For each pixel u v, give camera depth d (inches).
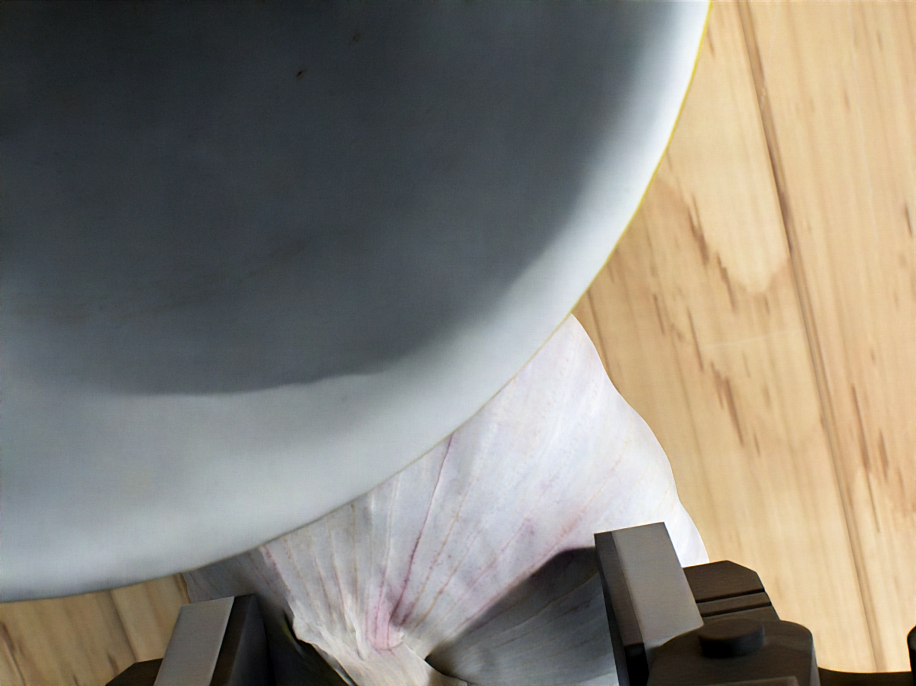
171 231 6.81
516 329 5.22
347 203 6.42
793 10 9.33
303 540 8.58
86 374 6.16
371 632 8.51
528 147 5.51
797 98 9.50
